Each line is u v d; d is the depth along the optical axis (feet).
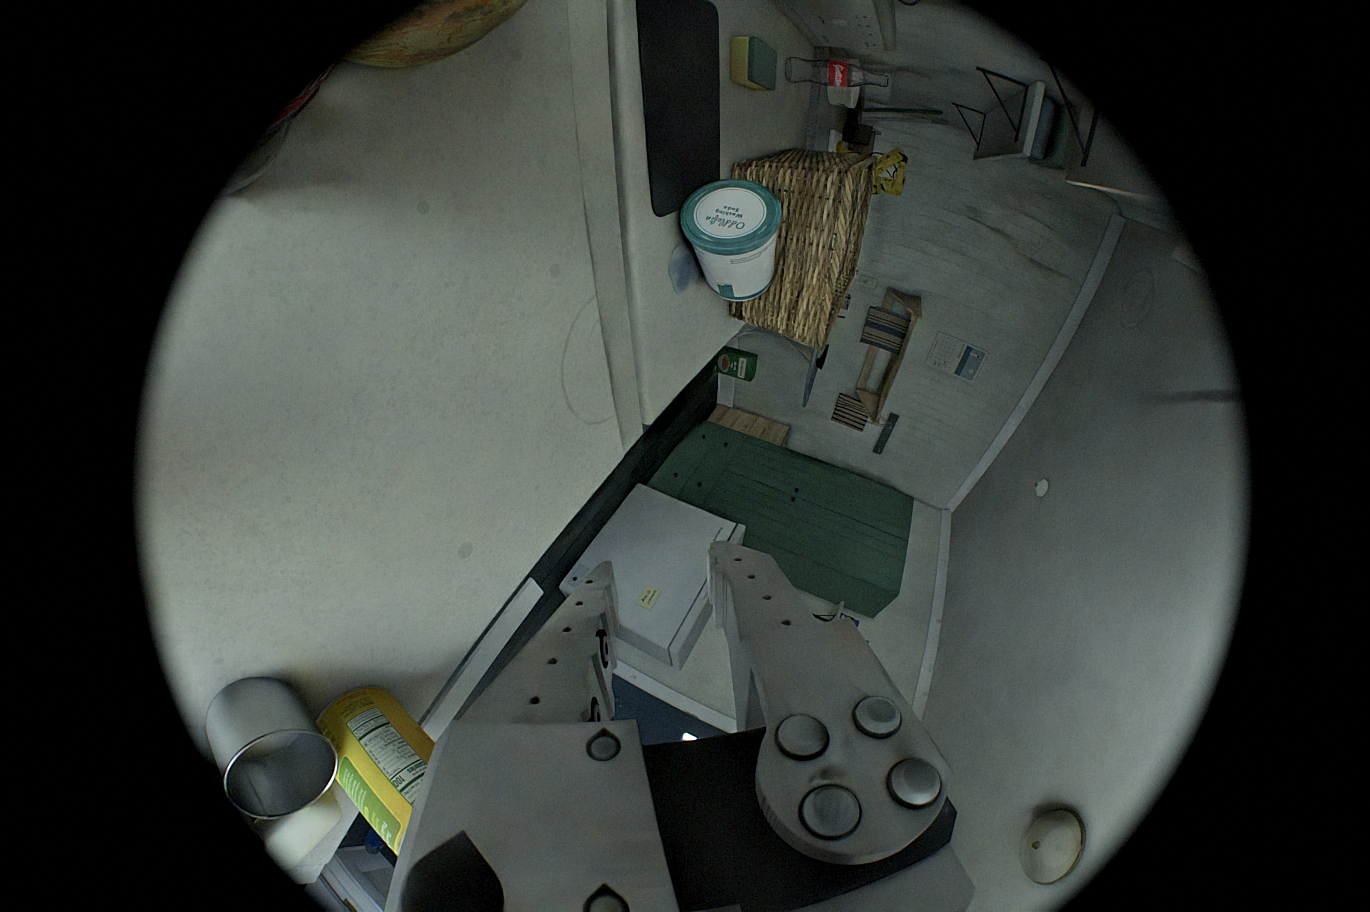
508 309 0.665
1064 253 4.214
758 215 1.074
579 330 0.890
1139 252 2.650
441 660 0.803
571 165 0.603
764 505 8.741
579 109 0.587
